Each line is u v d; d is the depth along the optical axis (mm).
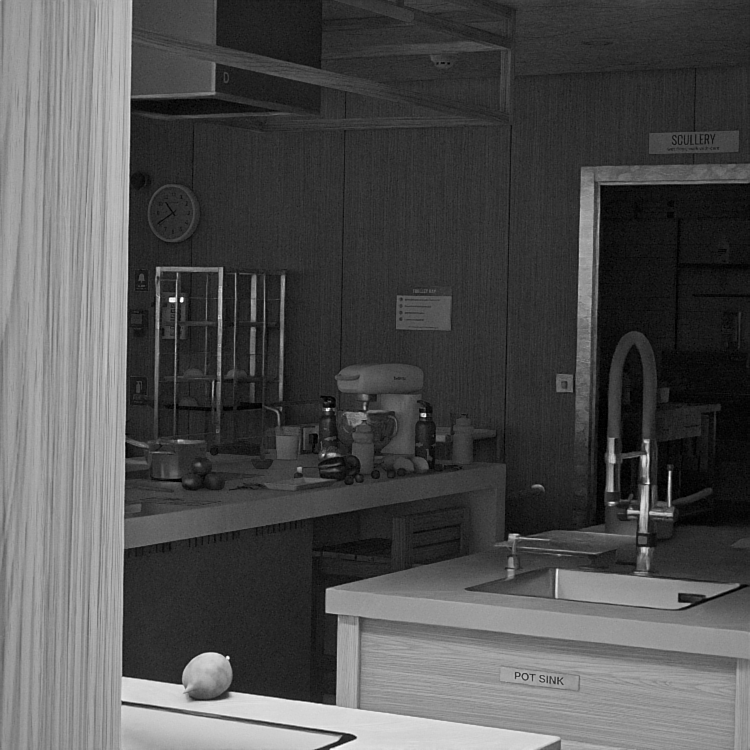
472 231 9110
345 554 6573
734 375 14172
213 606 5894
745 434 13463
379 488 6212
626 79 8716
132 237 10074
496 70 8798
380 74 9036
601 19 7198
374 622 3966
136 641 5549
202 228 9859
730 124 8483
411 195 9265
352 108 9414
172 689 2910
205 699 2835
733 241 14181
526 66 8632
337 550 6653
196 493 5720
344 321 9461
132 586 5523
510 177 9014
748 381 14121
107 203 1337
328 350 9509
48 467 1290
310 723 2692
